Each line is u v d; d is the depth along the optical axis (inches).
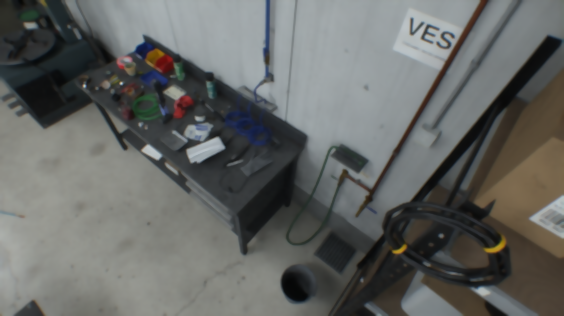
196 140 83.18
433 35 45.29
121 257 98.21
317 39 59.73
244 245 93.55
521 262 26.24
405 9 45.70
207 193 78.22
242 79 85.10
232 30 74.75
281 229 106.15
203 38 85.00
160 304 90.47
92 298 90.69
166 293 92.34
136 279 94.39
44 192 111.02
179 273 95.97
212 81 88.14
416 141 59.51
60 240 100.71
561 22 35.46
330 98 67.46
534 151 22.71
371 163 72.01
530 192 24.74
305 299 91.41
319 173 89.48
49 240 100.57
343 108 66.78
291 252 101.43
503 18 38.00
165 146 81.51
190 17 82.80
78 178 115.11
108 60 150.30
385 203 78.03
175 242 101.87
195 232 104.24
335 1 52.25
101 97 91.64
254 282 95.26
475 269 23.66
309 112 75.14
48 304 89.27
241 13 69.00
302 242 103.01
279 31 64.91
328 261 100.01
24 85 114.98
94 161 120.01
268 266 98.38
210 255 99.75
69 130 128.92
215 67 90.34
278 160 80.24
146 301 90.80
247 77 82.95
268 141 83.40
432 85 48.79
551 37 33.77
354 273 98.15
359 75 58.58
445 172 54.28
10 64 110.59
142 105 90.32
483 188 29.33
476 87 46.05
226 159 79.76
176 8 84.45
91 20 131.71
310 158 87.63
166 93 93.73
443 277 25.58
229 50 80.63
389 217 25.35
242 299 92.19
